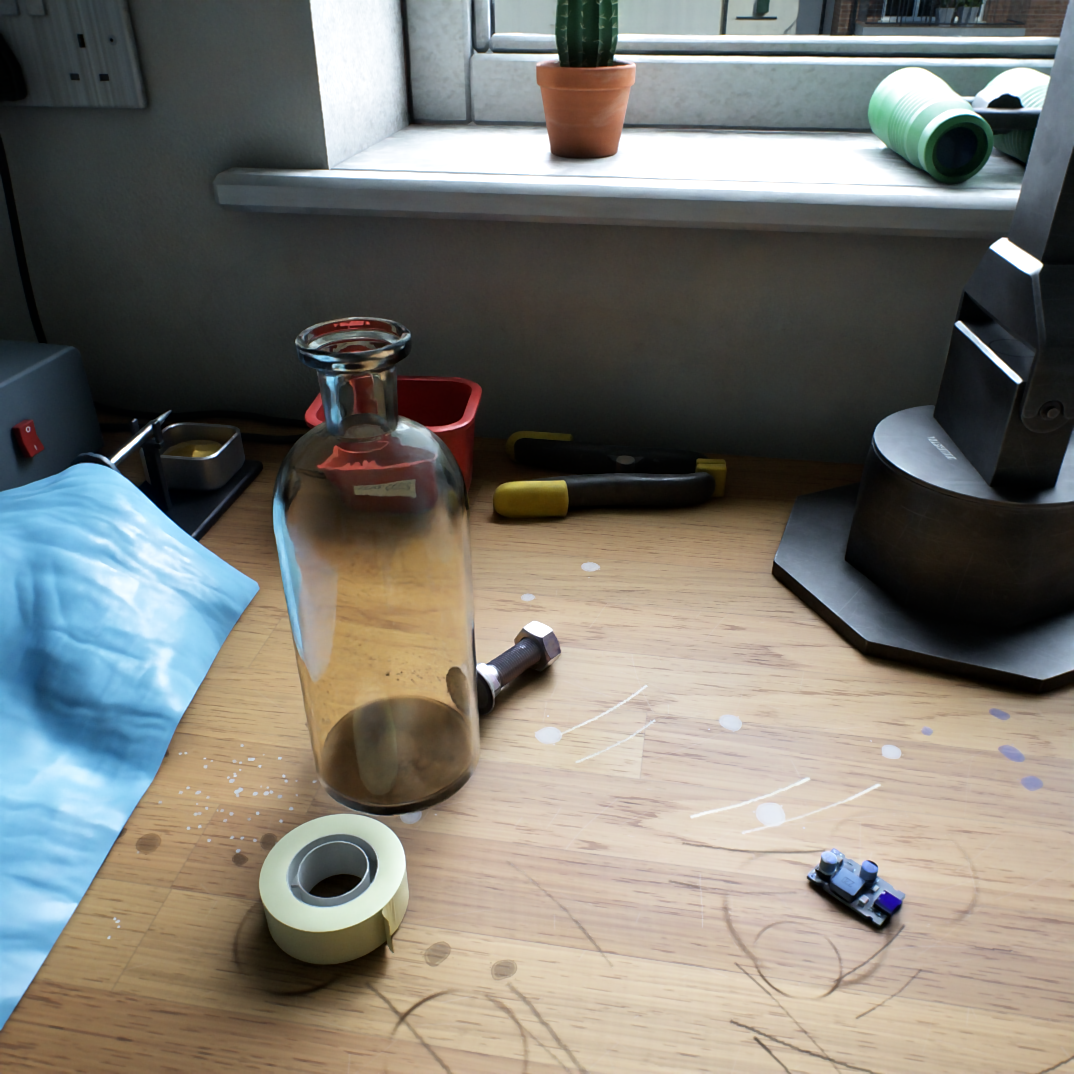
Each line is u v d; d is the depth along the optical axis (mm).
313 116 656
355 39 701
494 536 612
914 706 472
